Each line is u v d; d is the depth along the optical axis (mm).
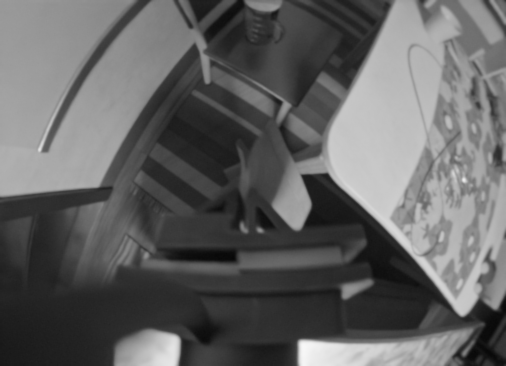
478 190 230
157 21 418
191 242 80
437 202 245
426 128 238
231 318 63
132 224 812
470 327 227
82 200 623
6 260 931
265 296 66
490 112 202
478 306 705
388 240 741
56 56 226
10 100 187
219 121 752
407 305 541
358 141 251
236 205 109
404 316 507
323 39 440
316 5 673
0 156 240
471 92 210
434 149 238
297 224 208
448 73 216
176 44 569
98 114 487
